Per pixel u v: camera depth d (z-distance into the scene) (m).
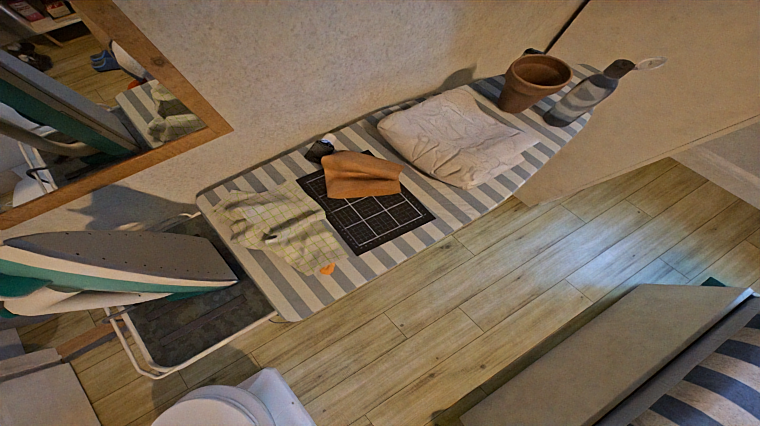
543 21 0.648
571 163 1.004
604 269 1.253
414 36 0.463
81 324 1.217
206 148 0.445
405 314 1.199
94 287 0.245
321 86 0.455
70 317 1.230
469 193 0.471
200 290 0.365
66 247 0.196
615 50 0.672
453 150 0.427
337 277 0.421
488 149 0.436
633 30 0.621
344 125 0.603
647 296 1.116
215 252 0.407
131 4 0.239
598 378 0.866
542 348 1.134
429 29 0.467
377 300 1.225
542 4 0.580
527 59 0.469
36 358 1.100
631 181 1.424
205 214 0.468
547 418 0.829
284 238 0.436
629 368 0.838
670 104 0.666
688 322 0.880
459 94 0.508
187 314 0.415
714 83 0.585
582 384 0.878
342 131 0.529
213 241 0.460
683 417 0.642
